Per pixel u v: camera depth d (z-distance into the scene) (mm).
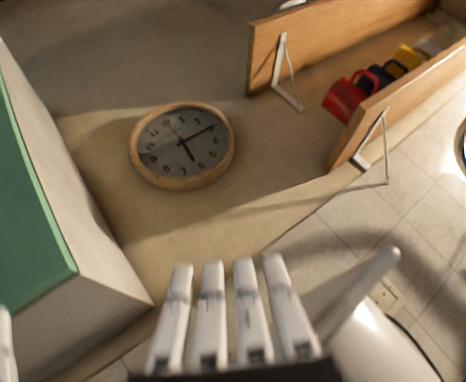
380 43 904
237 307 140
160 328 128
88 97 714
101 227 453
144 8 948
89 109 692
